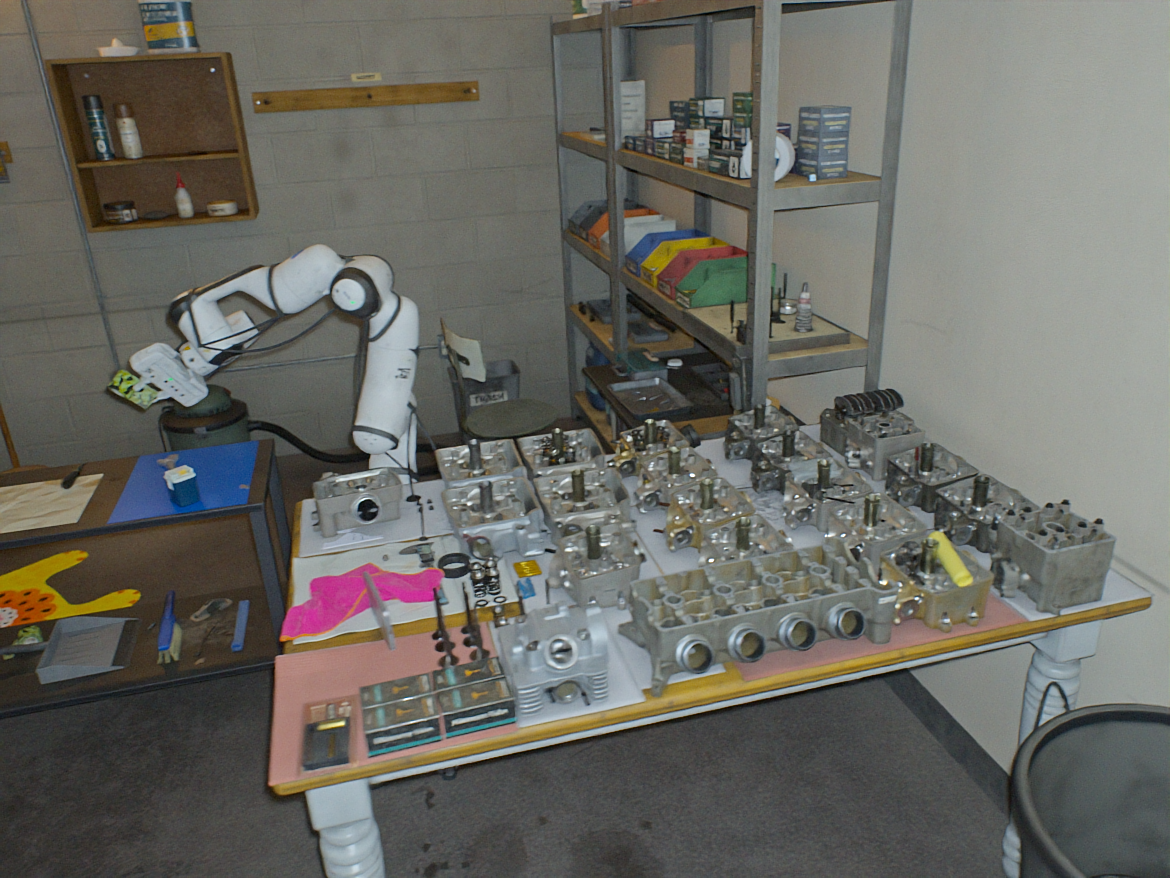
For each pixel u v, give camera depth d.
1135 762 1.474
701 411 2.938
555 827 2.113
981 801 2.129
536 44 3.843
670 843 2.055
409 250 4.023
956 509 1.759
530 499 1.852
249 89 3.631
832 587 1.440
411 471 2.166
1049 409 1.785
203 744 2.427
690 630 1.365
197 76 3.562
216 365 2.107
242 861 2.061
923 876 1.945
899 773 2.221
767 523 1.694
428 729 1.286
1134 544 1.625
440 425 4.362
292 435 3.933
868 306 2.376
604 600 1.591
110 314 3.806
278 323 3.994
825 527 1.806
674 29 3.431
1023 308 1.817
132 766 2.361
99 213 3.606
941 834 2.045
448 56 3.773
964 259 1.973
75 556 3.412
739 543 1.646
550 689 1.337
